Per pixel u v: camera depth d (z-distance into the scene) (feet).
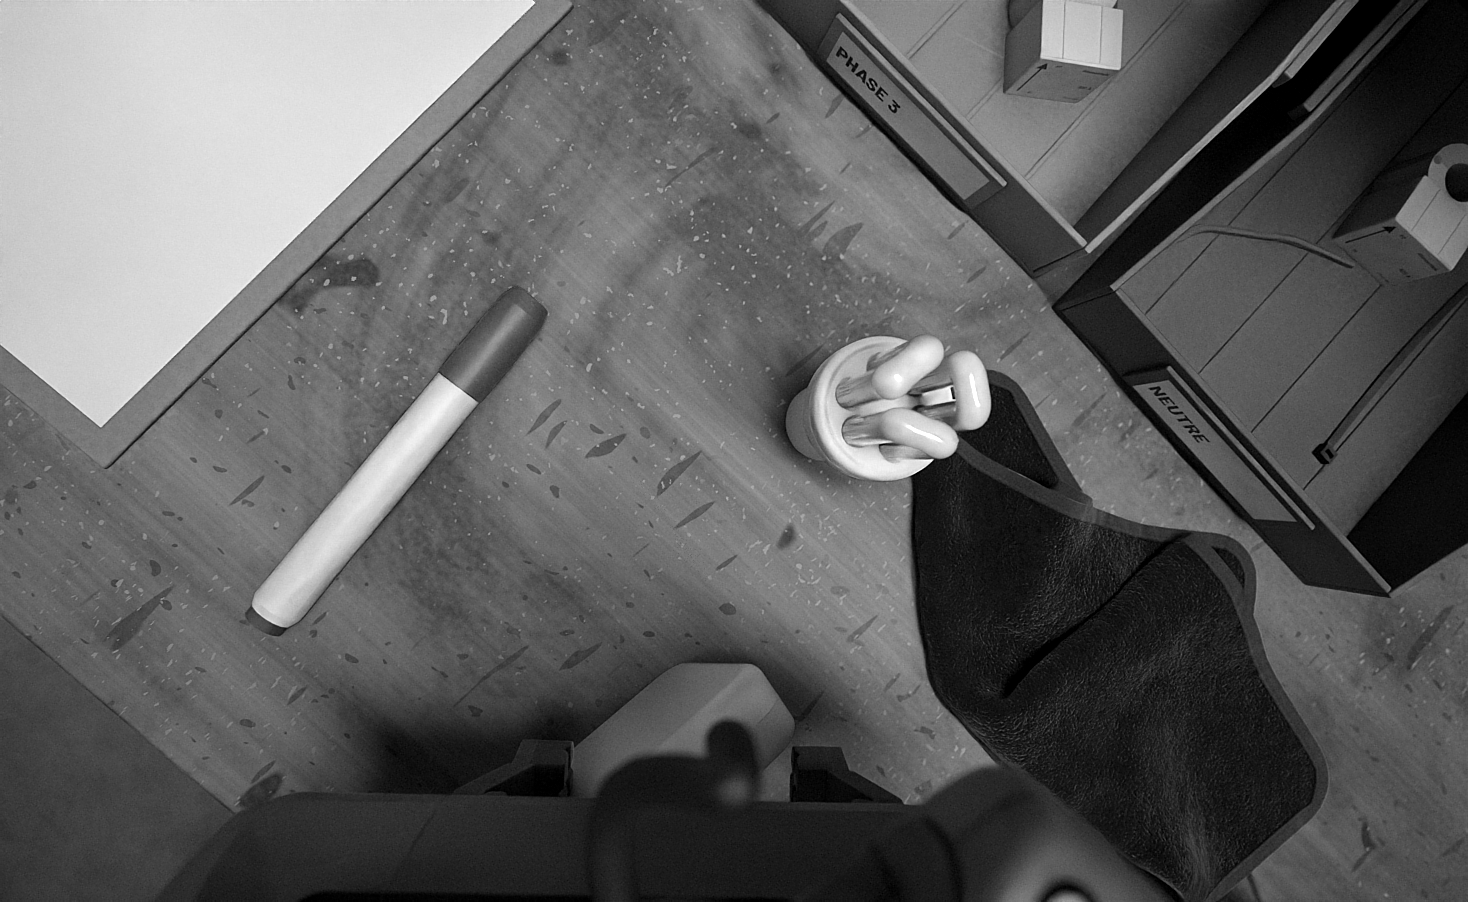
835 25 1.010
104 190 0.966
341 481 1.003
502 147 1.047
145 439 0.973
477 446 1.029
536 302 0.995
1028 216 1.044
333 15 1.012
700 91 1.088
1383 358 1.214
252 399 0.992
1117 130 1.163
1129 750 1.097
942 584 1.072
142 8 0.980
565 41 1.064
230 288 0.982
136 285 0.967
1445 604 1.229
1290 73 0.944
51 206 0.957
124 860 3.306
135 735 3.329
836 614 1.089
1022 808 0.307
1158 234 1.029
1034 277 1.141
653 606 1.054
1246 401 1.177
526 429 1.038
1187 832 1.114
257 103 0.995
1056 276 1.155
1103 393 1.159
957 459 1.095
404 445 0.962
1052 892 0.284
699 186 1.083
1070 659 1.060
